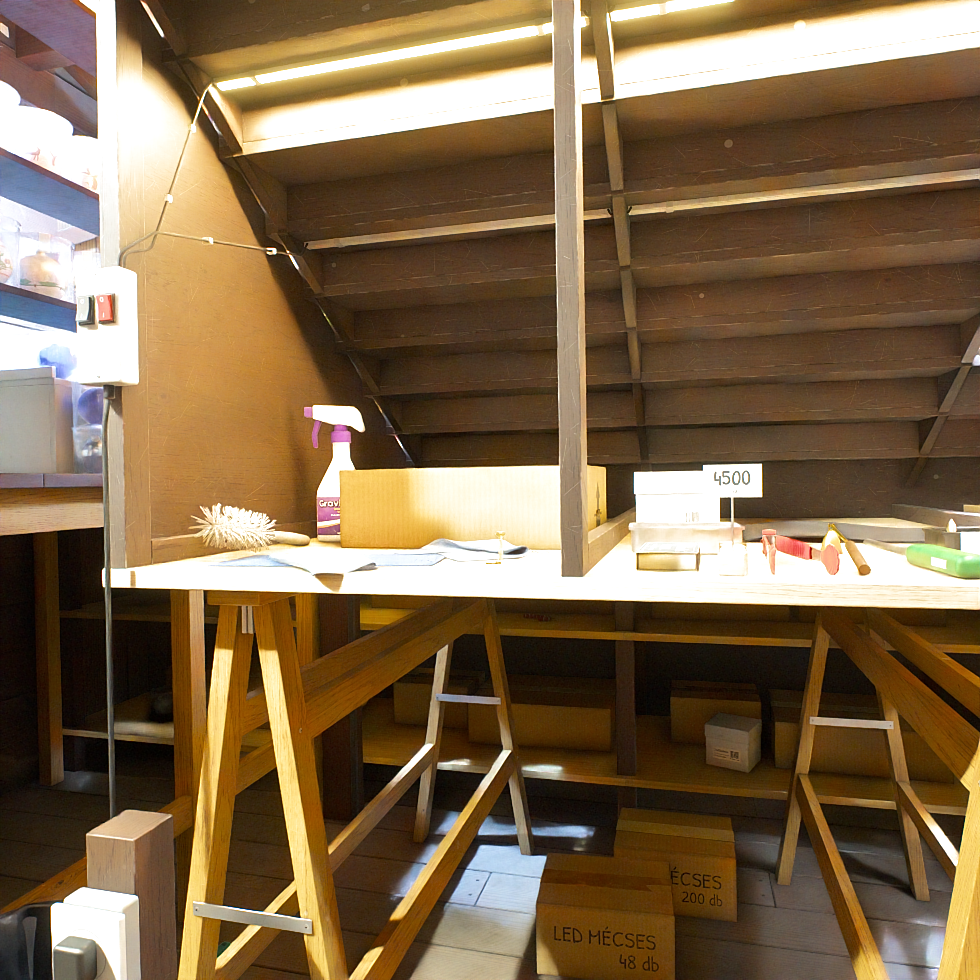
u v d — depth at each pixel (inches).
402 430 64.78
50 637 84.91
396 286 49.59
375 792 81.91
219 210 42.19
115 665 100.77
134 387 34.30
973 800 27.75
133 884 29.22
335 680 40.01
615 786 82.41
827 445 60.23
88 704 96.12
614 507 69.46
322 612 75.19
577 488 28.22
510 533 39.98
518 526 39.86
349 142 40.51
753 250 43.71
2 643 81.96
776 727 72.83
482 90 38.12
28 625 85.25
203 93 38.11
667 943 49.46
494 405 62.58
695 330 50.36
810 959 52.22
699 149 39.90
